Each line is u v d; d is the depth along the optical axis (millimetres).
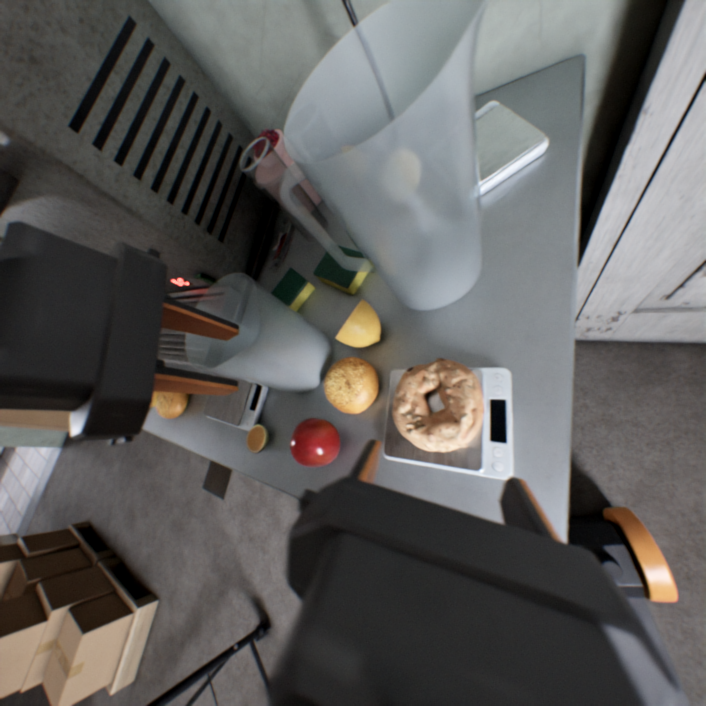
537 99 351
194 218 442
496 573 81
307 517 102
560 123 326
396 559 84
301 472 362
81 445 2691
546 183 314
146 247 458
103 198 351
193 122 430
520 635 68
